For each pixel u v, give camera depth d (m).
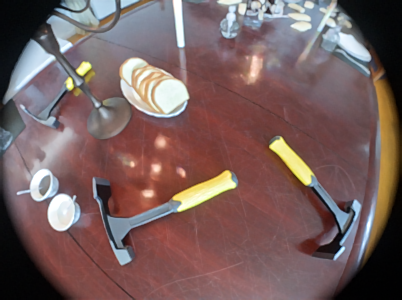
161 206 0.273
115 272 0.242
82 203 0.294
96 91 0.426
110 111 0.359
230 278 0.243
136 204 0.299
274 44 0.538
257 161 0.337
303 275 0.237
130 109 0.387
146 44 0.525
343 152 0.347
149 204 0.299
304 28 0.610
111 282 0.233
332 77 0.473
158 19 0.623
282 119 0.385
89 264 0.244
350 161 0.336
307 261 0.248
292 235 0.272
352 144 0.357
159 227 0.282
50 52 0.176
